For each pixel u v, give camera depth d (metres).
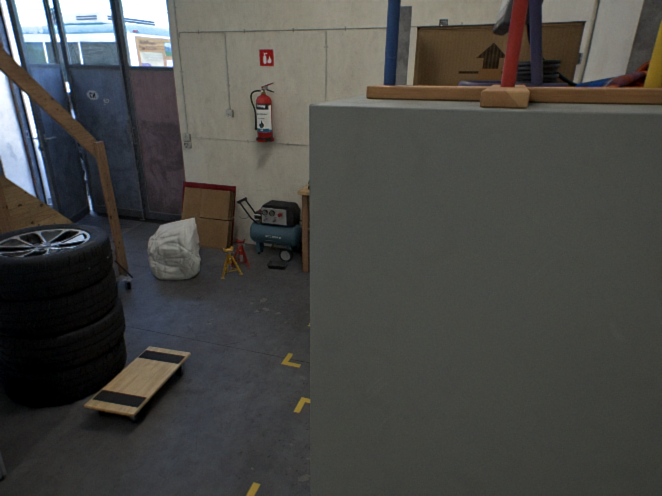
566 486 0.539
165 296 3.935
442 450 0.576
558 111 0.413
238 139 4.759
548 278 0.464
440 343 0.526
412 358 0.545
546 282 0.466
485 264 0.479
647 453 0.495
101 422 2.538
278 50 4.321
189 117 4.849
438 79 1.066
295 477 2.203
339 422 0.613
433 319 0.519
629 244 0.431
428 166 0.463
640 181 0.411
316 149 0.493
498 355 0.509
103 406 2.478
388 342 0.547
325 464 0.646
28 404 2.629
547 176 0.432
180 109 4.850
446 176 0.461
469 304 0.499
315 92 4.345
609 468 0.514
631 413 0.485
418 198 0.477
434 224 0.481
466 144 0.445
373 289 0.530
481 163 0.446
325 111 0.476
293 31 4.218
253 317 3.613
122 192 5.925
